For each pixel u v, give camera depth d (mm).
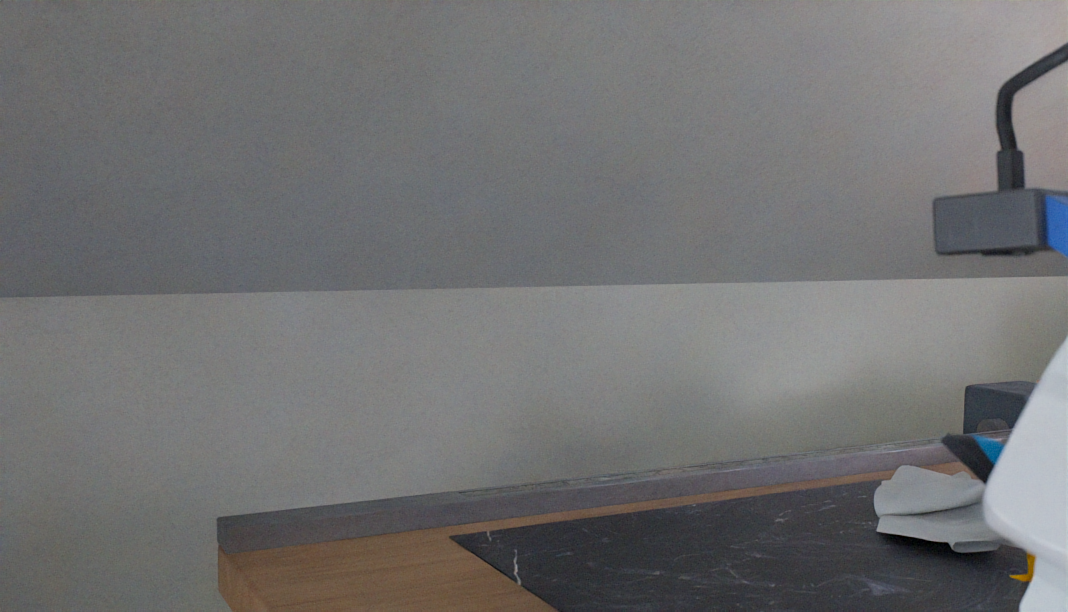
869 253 1781
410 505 725
